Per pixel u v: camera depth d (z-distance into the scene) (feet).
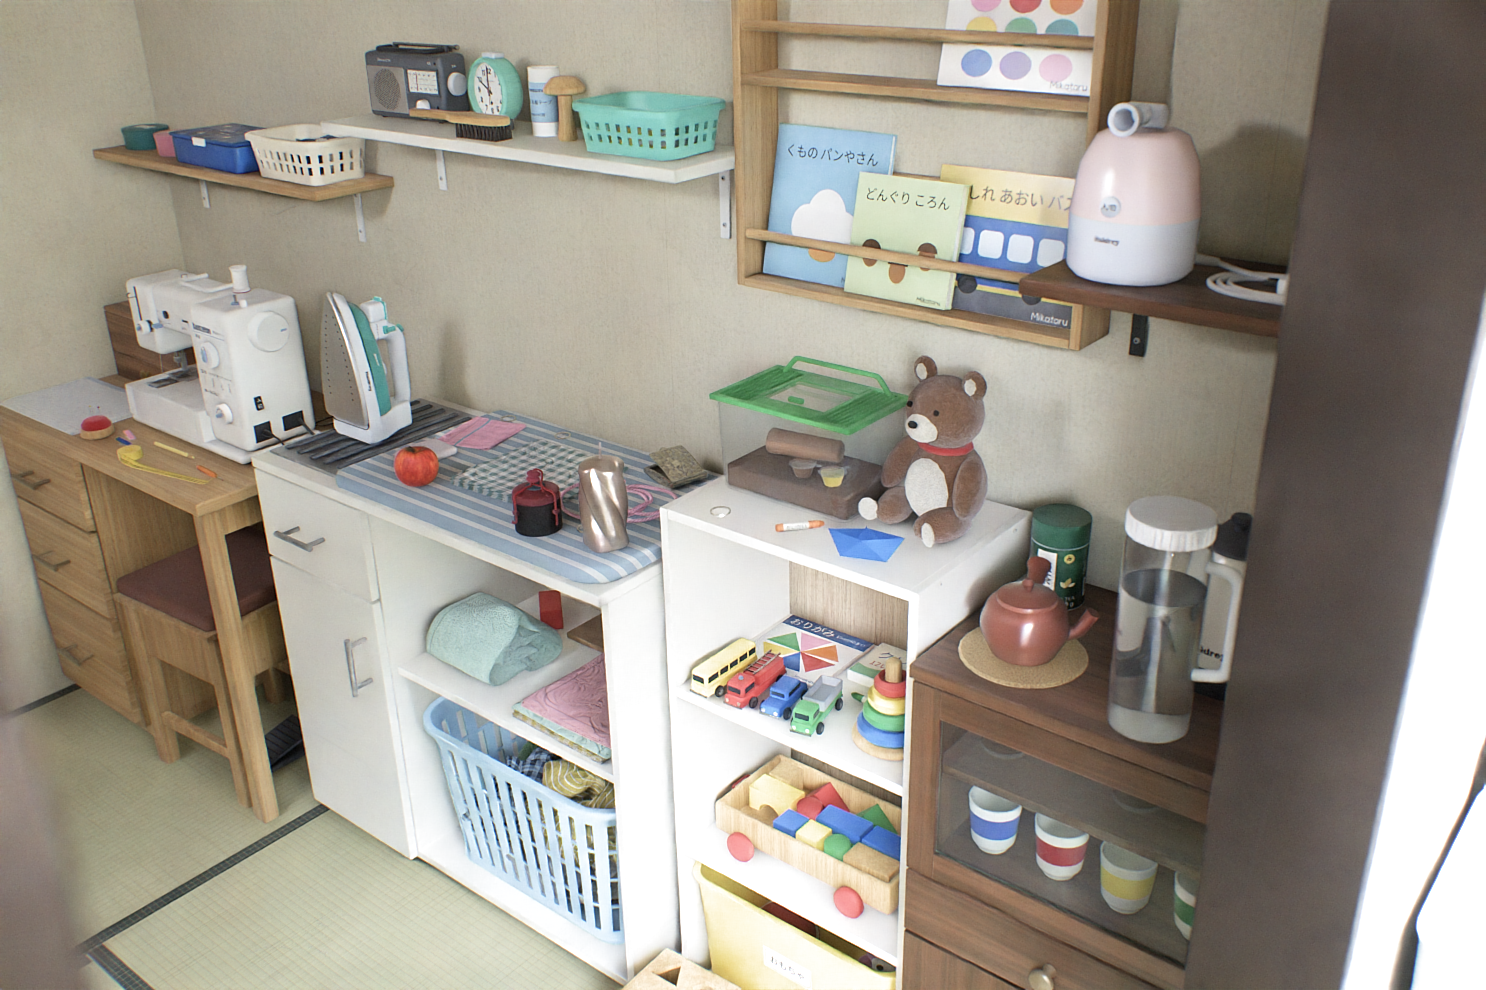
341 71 8.127
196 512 7.653
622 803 6.550
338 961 7.478
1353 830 3.403
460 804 7.721
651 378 7.294
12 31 8.780
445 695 7.343
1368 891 3.613
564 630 7.904
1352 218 2.923
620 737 6.409
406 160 8.013
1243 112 4.870
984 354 5.904
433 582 7.629
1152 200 4.563
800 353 6.569
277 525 7.712
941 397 5.517
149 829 8.583
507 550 6.377
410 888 8.021
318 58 8.228
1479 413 3.149
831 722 6.128
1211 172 5.014
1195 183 4.622
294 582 7.809
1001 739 5.120
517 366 7.990
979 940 5.551
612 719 6.369
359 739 7.941
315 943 7.611
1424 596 3.104
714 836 6.867
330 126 7.335
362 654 7.578
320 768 8.402
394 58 7.233
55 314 9.438
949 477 5.637
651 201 6.863
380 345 8.821
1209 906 3.760
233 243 9.561
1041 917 5.291
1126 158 4.574
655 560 6.326
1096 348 5.551
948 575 5.433
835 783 6.890
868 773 5.779
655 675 6.509
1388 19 2.753
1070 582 5.592
